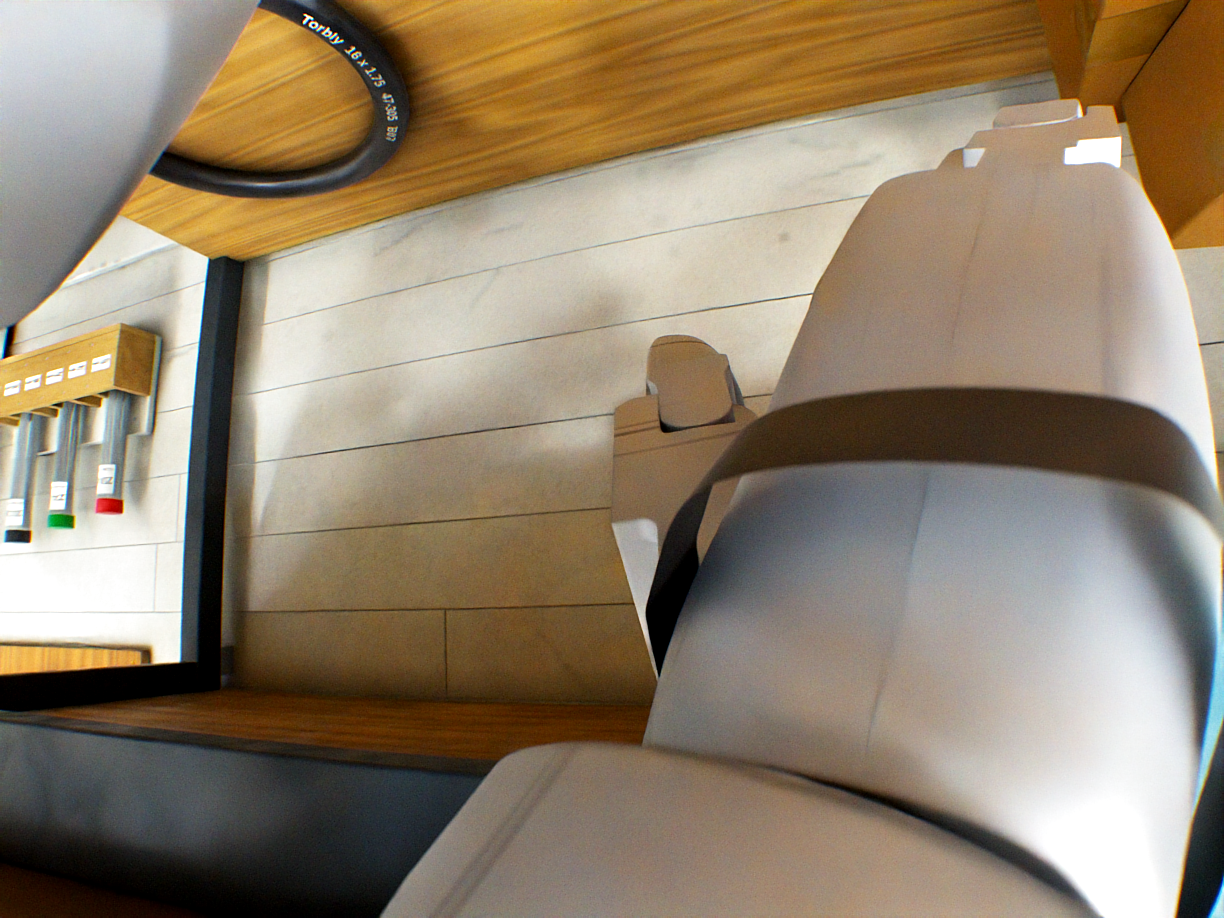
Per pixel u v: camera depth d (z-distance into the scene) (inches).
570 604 32.27
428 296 37.65
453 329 36.75
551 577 32.78
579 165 34.19
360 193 35.35
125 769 9.99
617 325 33.65
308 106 28.46
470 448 35.29
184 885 9.28
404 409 37.00
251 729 24.64
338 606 36.57
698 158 33.62
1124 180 2.64
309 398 39.42
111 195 3.18
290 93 27.55
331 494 37.83
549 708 29.94
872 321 2.36
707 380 4.69
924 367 2.12
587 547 32.42
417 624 34.78
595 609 31.85
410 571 35.38
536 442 34.11
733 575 2.11
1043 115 4.59
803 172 31.73
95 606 43.51
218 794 9.28
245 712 28.88
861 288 2.52
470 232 37.43
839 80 28.36
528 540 33.46
